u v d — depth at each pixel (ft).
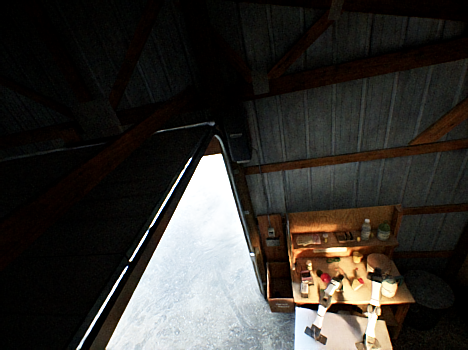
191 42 5.785
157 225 2.674
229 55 5.718
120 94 6.659
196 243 14.846
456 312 8.182
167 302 11.733
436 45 5.084
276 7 5.165
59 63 6.368
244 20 5.375
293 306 8.280
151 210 2.832
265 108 6.487
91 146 6.360
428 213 7.677
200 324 10.431
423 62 5.293
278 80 5.906
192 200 19.207
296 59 5.588
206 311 10.881
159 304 11.738
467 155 6.584
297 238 8.109
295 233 8.319
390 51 5.373
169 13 5.480
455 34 5.036
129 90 6.693
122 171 4.108
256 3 5.176
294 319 9.741
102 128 7.386
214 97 5.911
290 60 5.612
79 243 2.580
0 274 2.426
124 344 10.424
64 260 2.388
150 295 12.305
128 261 2.335
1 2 5.687
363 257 8.466
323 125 6.565
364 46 5.370
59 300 1.969
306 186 7.831
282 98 6.272
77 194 2.379
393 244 7.093
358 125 6.438
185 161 3.999
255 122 6.825
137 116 6.991
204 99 6.431
